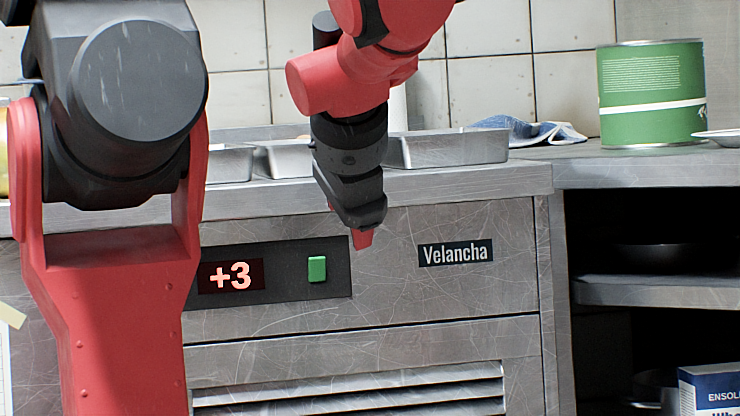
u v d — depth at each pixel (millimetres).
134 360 1685
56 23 1557
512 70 3071
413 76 3035
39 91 1644
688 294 2406
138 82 1496
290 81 1983
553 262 2538
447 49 3045
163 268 1700
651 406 2639
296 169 2362
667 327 3095
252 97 2979
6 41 2889
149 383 1687
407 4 1717
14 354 2256
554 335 2407
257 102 2981
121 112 1487
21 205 1664
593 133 3108
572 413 2555
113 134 1482
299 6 2988
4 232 2217
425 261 2363
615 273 2596
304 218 2326
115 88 1490
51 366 2267
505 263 2387
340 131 2003
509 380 2396
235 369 2317
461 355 2381
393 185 2318
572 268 2698
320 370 2341
